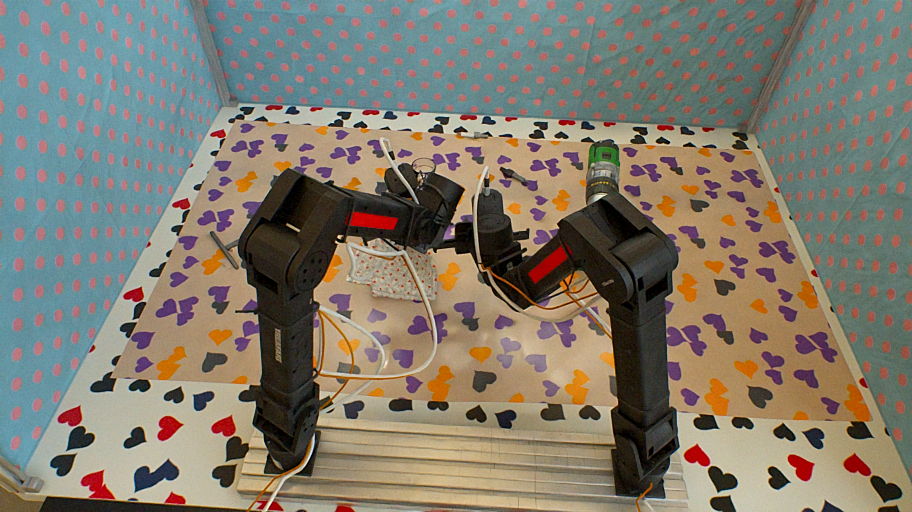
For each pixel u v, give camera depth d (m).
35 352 0.925
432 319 0.875
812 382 1.049
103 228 1.081
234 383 1.022
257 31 1.418
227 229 1.264
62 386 0.992
